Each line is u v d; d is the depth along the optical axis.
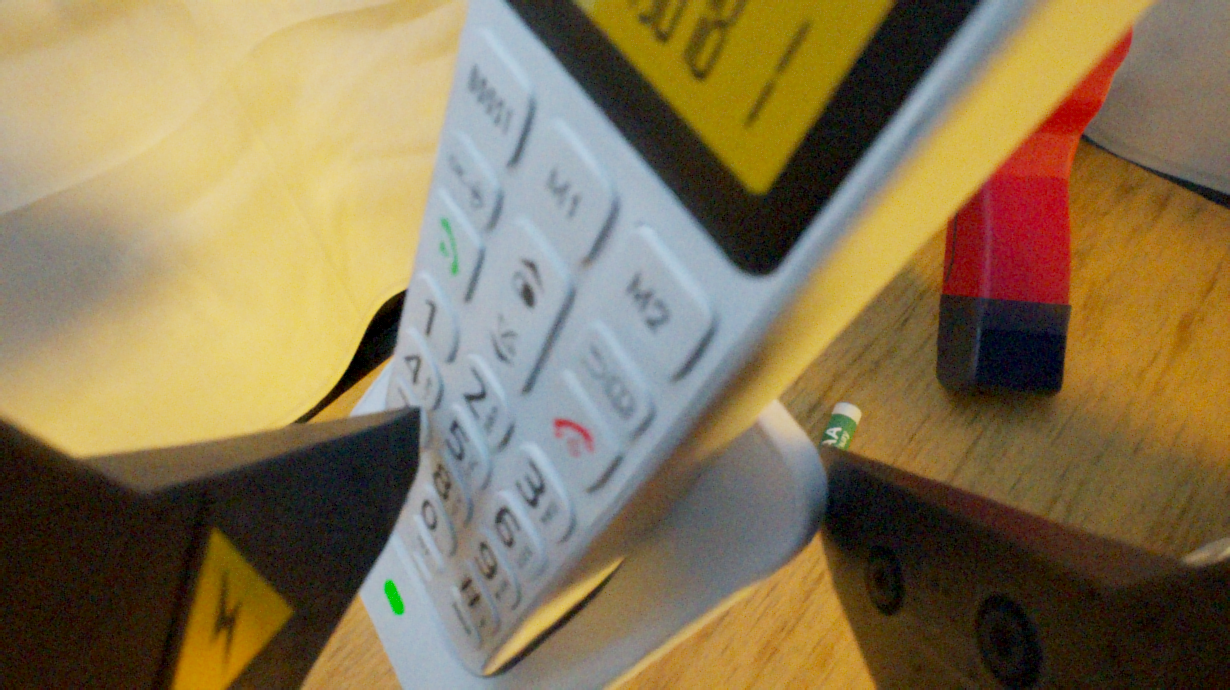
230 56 0.279
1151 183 0.489
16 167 0.234
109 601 0.052
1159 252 0.457
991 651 0.065
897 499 0.083
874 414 0.400
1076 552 0.061
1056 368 0.362
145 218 0.272
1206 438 0.387
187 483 0.059
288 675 0.078
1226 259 0.452
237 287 0.322
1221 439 0.387
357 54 0.317
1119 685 0.052
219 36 0.271
